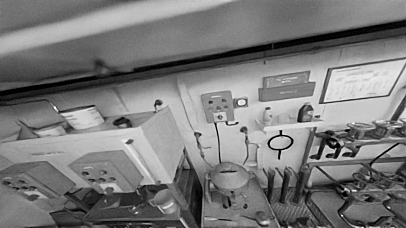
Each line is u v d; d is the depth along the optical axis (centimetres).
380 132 79.6
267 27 19.2
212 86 91.4
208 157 130.9
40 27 10.0
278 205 133.3
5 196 98.2
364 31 65.5
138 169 71.3
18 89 92.3
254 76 86.4
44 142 63.5
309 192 111.0
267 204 104.1
